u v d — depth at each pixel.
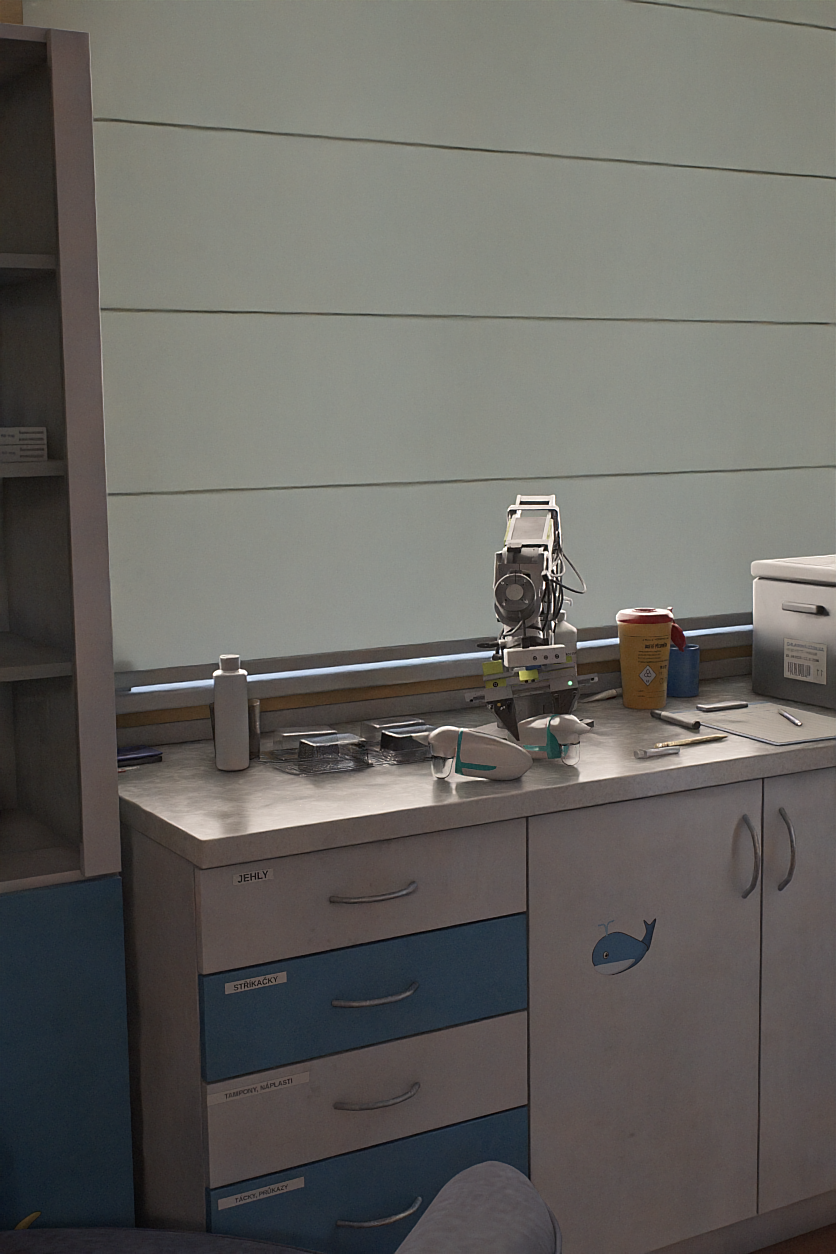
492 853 2.292
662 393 3.066
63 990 2.130
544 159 2.884
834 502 3.313
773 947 2.583
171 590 2.609
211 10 2.549
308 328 2.685
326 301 2.698
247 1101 2.135
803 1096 2.650
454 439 2.848
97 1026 2.159
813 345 3.244
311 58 2.642
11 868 2.154
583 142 2.923
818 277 3.234
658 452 3.076
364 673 2.778
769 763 2.509
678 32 3.004
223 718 2.417
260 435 2.661
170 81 2.527
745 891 2.529
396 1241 2.277
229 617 2.665
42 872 2.133
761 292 3.164
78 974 2.138
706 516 3.149
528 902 2.334
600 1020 2.421
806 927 2.615
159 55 2.514
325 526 2.737
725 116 3.078
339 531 2.751
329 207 2.683
